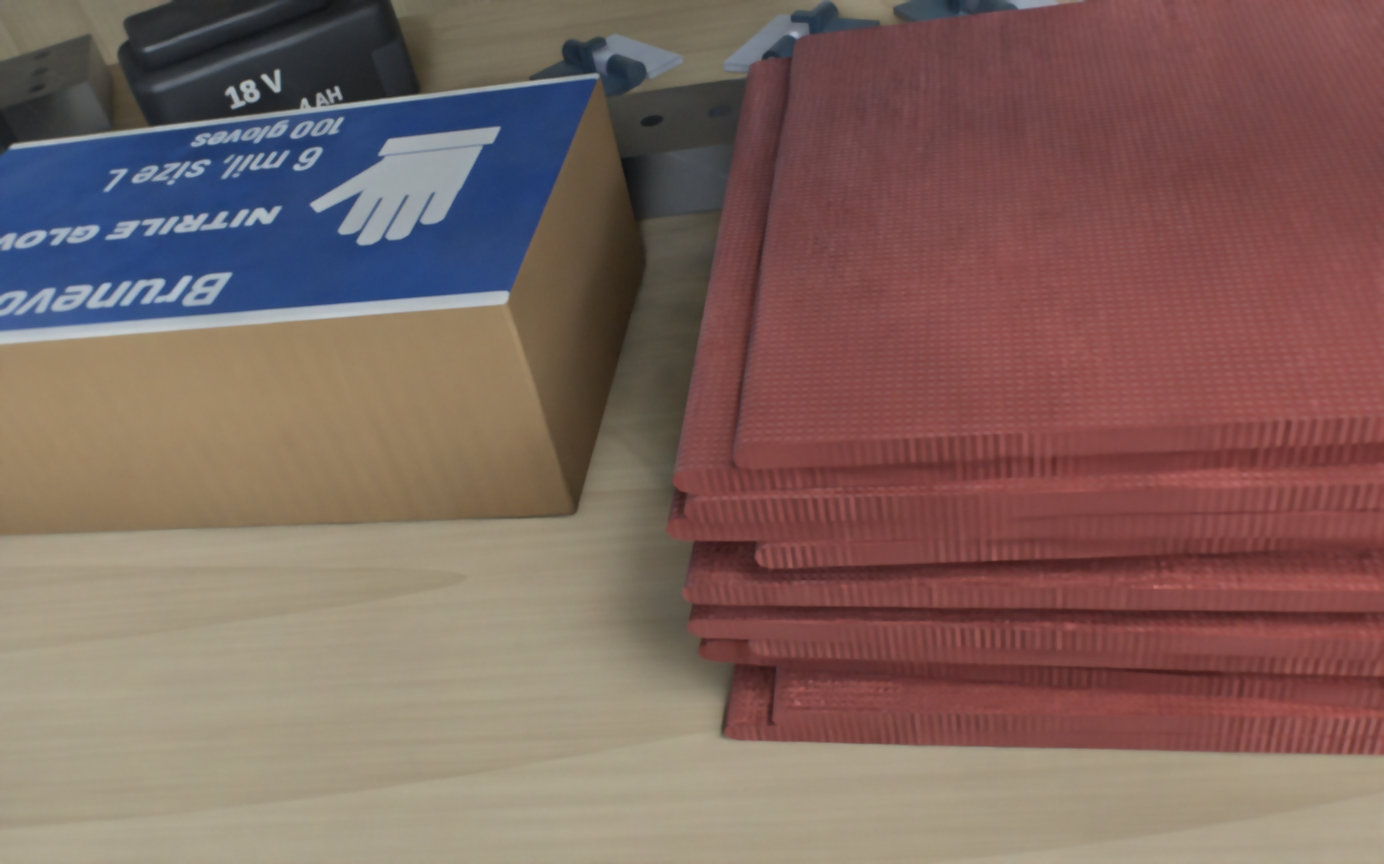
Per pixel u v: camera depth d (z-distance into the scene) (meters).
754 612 0.239
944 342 0.215
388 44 0.543
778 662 0.257
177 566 0.340
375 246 0.312
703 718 0.267
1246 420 0.187
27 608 0.339
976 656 0.233
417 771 0.271
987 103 0.281
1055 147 0.259
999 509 0.204
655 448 0.340
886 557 0.217
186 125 0.400
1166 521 0.200
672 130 0.432
